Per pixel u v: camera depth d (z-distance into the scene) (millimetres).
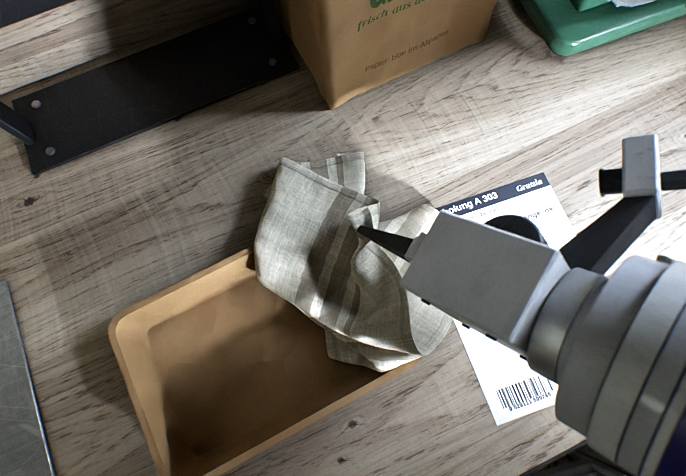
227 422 376
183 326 400
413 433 372
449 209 428
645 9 454
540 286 199
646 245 413
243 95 471
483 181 436
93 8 434
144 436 377
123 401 385
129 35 480
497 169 439
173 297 388
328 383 383
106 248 426
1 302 409
